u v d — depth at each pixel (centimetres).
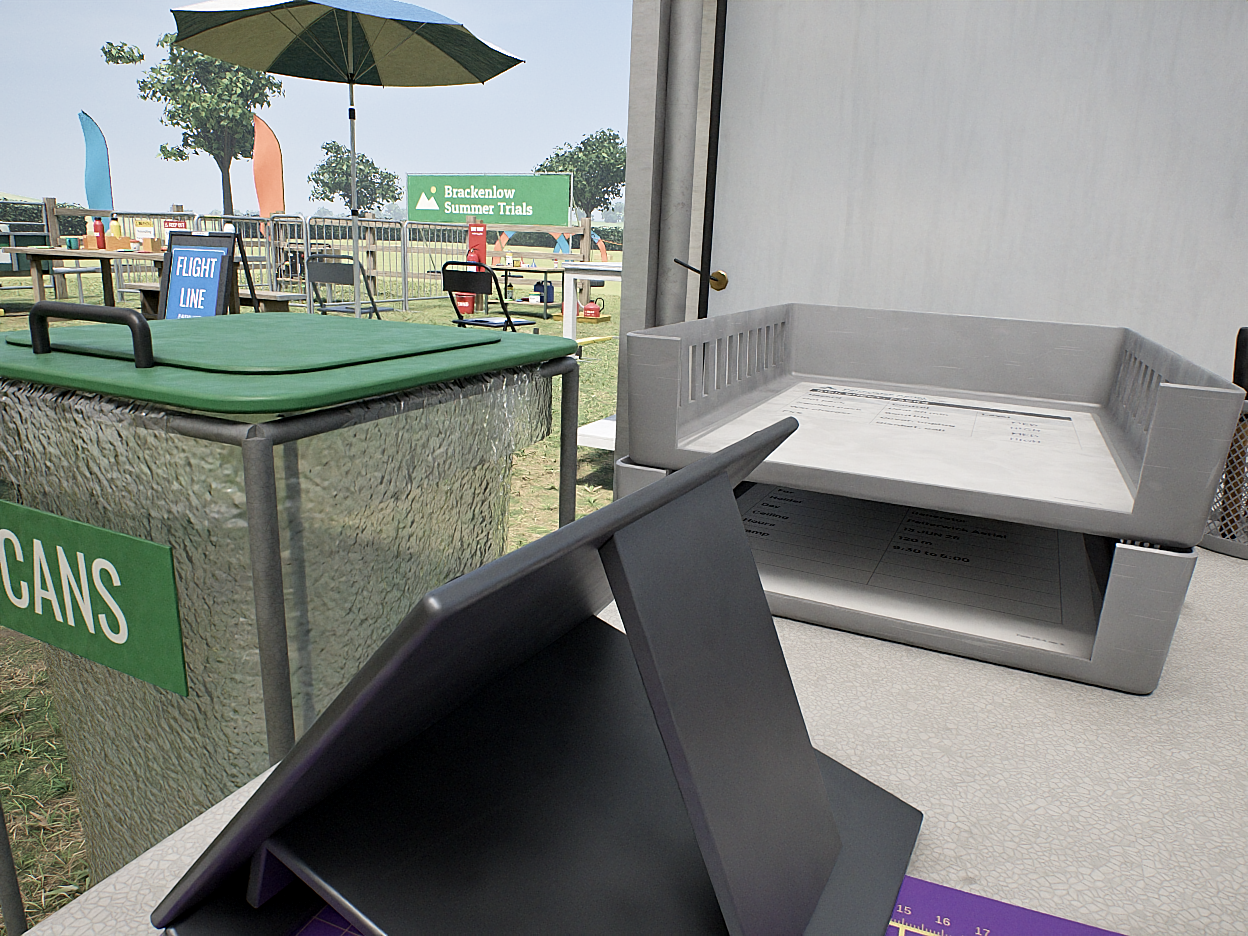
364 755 18.0
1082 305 71.0
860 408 56.2
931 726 31.2
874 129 74.7
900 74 72.8
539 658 26.6
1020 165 70.6
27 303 951.2
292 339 70.4
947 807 26.6
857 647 37.4
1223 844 25.1
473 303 1031.6
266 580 51.5
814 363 69.9
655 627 17.2
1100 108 67.3
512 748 22.7
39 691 164.0
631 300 86.1
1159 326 68.9
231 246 417.5
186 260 430.7
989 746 30.0
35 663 174.4
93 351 61.1
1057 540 51.2
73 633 60.5
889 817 24.6
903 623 37.3
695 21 78.6
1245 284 65.7
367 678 12.9
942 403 59.6
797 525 52.0
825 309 68.8
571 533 15.0
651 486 17.9
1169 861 24.4
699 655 18.4
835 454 42.9
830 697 33.0
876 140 74.9
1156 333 69.1
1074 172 69.1
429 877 18.3
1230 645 38.9
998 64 69.6
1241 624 41.3
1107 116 67.2
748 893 17.8
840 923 20.5
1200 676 35.8
